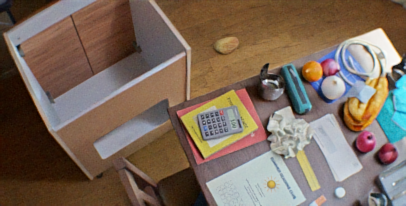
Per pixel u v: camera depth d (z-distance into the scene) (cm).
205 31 257.8
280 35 259.2
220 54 251.6
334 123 154.7
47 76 201.9
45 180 215.5
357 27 265.3
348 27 264.8
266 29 260.5
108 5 188.0
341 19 267.2
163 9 263.5
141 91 162.7
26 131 226.3
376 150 151.3
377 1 276.0
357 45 170.1
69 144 160.9
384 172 147.0
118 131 216.4
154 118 220.2
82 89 225.2
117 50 223.7
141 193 133.9
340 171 147.1
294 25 262.9
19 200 209.8
